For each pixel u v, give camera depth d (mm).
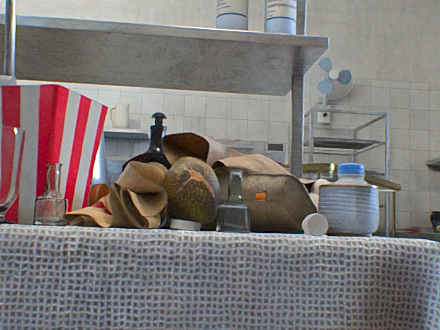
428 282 670
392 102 3974
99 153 1105
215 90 1543
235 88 1512
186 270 638
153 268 634
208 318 634
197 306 635
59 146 807
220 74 1379
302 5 1377
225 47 1170
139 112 3775
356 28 4011
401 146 3945
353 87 3956
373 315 656
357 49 3994
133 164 700
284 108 3885
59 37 1146
